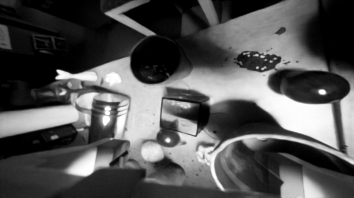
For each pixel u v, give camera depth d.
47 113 0.487
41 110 0.483
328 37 0.164
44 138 0.493
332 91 0.128
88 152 0.052
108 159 0.054
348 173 0.104
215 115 0.250
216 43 0.234
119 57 1.735
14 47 2.165
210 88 0.249
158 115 0.327
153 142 0.329
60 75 0.374
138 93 0.356
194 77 0.264
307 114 0.181
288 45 0.184
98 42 1.955
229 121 0.238
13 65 2.813
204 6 0.399
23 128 0.432
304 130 0.185
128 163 0.384
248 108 0.219
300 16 0.174
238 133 0.131
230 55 0.224
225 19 0.816
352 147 0.163
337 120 0.169
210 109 0.254
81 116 0.560
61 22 2.550
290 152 0.182
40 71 3.590
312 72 0.143
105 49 1.881
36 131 1.009
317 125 0.177
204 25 0.793
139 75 0.224
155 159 0.309
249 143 0.218
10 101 6.820
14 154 0.729
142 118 0.359
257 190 0.146
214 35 0.235
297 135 0.107
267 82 0.201
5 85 5.439
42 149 0.505
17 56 2.496
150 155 0.309
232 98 0.230
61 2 1.306
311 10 0.168
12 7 4.223
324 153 0.112
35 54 2.379
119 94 0.402
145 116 0.352
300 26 0.175
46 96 0.658
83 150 0.050
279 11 0.185
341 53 0.159
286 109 0.193
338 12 0.157
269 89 0.201
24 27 2.301
